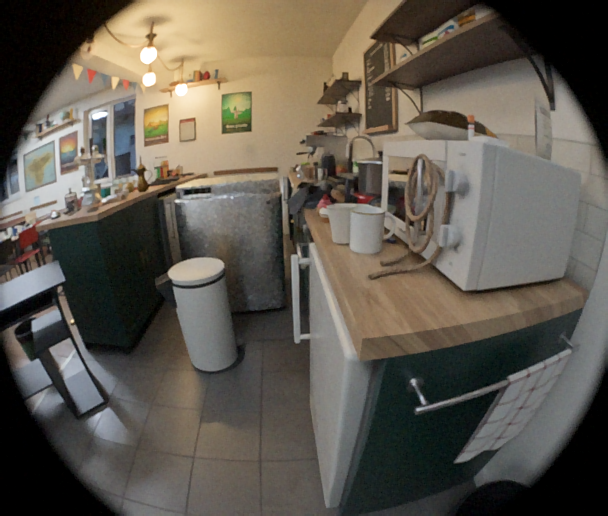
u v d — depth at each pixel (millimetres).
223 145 3453
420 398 371
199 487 798
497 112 690
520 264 429
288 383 1430
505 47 457
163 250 2198
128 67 2096
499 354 416
